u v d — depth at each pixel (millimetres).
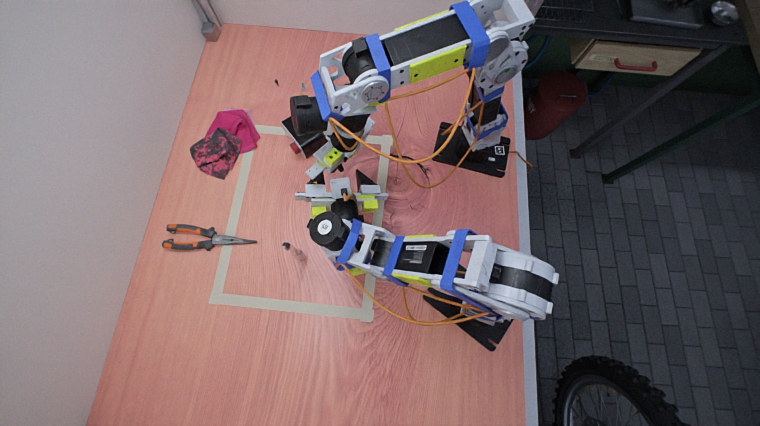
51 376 581
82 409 652
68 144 573
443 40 422
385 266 515
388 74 421
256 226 797
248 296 747
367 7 887
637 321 1612
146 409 675
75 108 580
